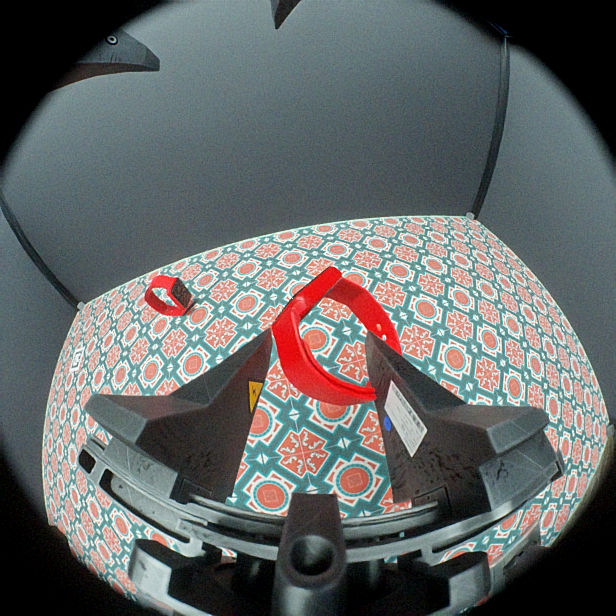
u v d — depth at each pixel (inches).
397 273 11.21
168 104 5.11
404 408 2.14
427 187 13.66
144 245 12.05
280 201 13.06
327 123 8.93
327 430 6.47
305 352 3.03
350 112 8.36
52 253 7.14
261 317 9.95
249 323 9.77
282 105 7.50
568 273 6.36
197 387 2.06
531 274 10.59
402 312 9.45
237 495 4.86
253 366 2.97
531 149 5.34
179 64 3.12
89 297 12.87
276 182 11.81
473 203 15.28
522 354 6.75
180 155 8.20
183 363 8.52
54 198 4.43
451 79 4.91
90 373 7.91
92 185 6.25
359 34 3.21
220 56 3.68
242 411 2.62
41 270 6.69
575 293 5.84
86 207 7.06
